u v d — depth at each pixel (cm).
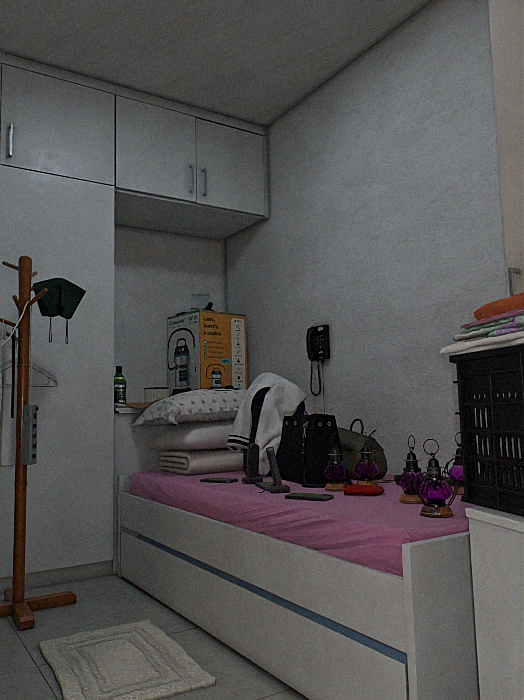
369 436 249.6
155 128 332.8
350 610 148.9
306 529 168.5
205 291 404.8
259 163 369.1
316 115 331.8
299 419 249.7
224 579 203.4
